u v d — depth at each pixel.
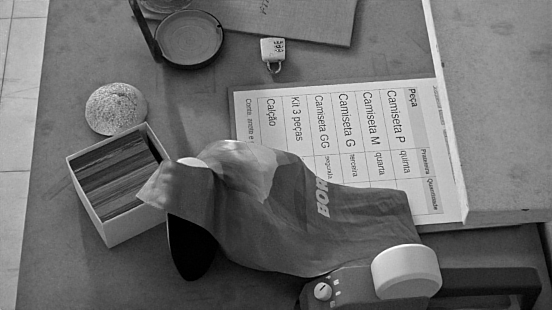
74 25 1.270
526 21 0.650
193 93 1.210
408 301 0.964
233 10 1.284
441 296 0.984
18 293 1.050
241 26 1.268
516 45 0.638
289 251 0.982
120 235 1.074
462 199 0.578
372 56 1.249
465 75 0.623
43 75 1.221
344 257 1.016
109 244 1.076
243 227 0.972
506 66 0.627
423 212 1.108
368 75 1.231
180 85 1.216
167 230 0.989
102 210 1.051
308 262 0.992
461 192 0.580
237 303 1.048
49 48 1.247
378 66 1.240
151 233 1.095
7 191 2.074
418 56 1.251
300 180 1.062
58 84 1.214
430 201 1.117
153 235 1.094
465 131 0.597
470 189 0.573
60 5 1.289
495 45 0.637
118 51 1.246
